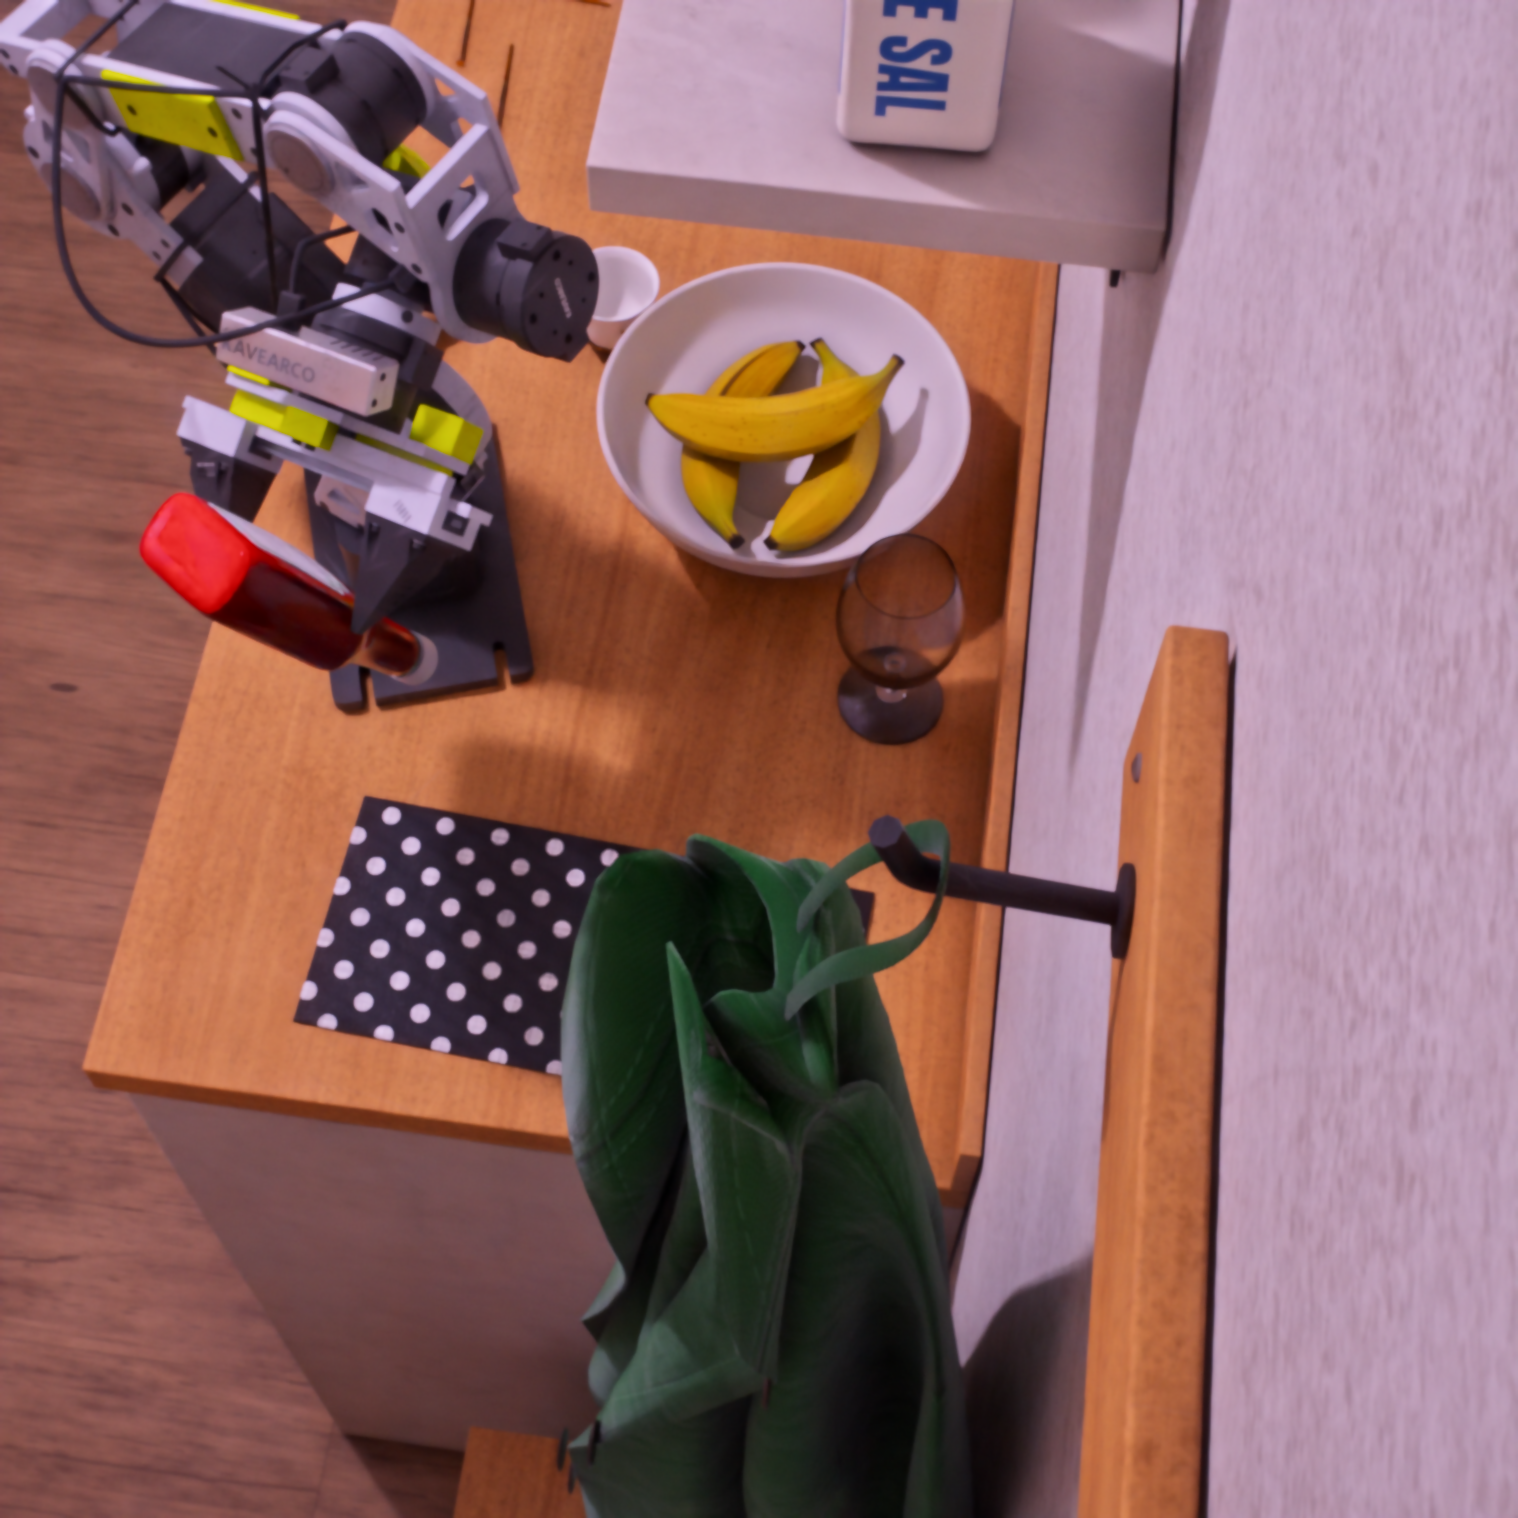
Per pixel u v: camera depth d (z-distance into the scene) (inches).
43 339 106.56
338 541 54.86
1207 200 28.87
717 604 57.56
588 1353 66.90
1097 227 32.89
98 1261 84.95
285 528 58.56
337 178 43.14
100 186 49.15
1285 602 19.55
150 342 44.04
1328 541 17.92
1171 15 34.88
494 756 55.33
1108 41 34.59
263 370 44.12
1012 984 46.15
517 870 53.72
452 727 55.71
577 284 44.89
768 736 55.69
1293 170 22.03
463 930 52.94
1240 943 19.72
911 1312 31.17
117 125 47.34
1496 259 13.64
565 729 55.72
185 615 99.09
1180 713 21.46
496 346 61.58
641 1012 27.08
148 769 95.31
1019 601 54.90
